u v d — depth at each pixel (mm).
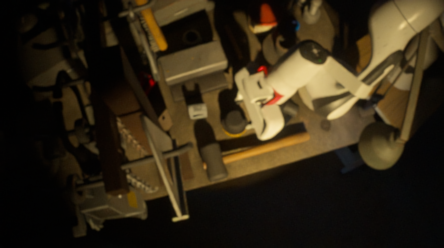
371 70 654
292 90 755
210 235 1647
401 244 1627
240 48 1084
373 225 1665
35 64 915
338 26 2078
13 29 1736
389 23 595
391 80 1145
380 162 794
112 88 375
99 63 355
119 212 504
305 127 999
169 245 1625
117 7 983
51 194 390
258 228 1662
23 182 862
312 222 1673
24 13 994
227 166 957
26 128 982
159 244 1625
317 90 742
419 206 1696
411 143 1821
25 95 1021
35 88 429
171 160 498
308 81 724
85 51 485
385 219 1675
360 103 1020
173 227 1656
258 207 1697
